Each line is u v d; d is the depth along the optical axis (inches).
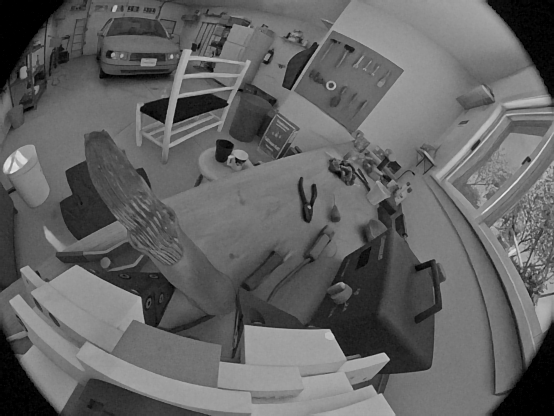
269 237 13.48
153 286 2.88
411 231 28.26
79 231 27.30
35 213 19.07
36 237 17.37
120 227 8.17
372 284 8.05
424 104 44.59
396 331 5.49
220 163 33.18
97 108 52.34
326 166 28.05
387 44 40.47
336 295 9.15
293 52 117.08
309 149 84.05
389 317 5.77
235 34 106.30
